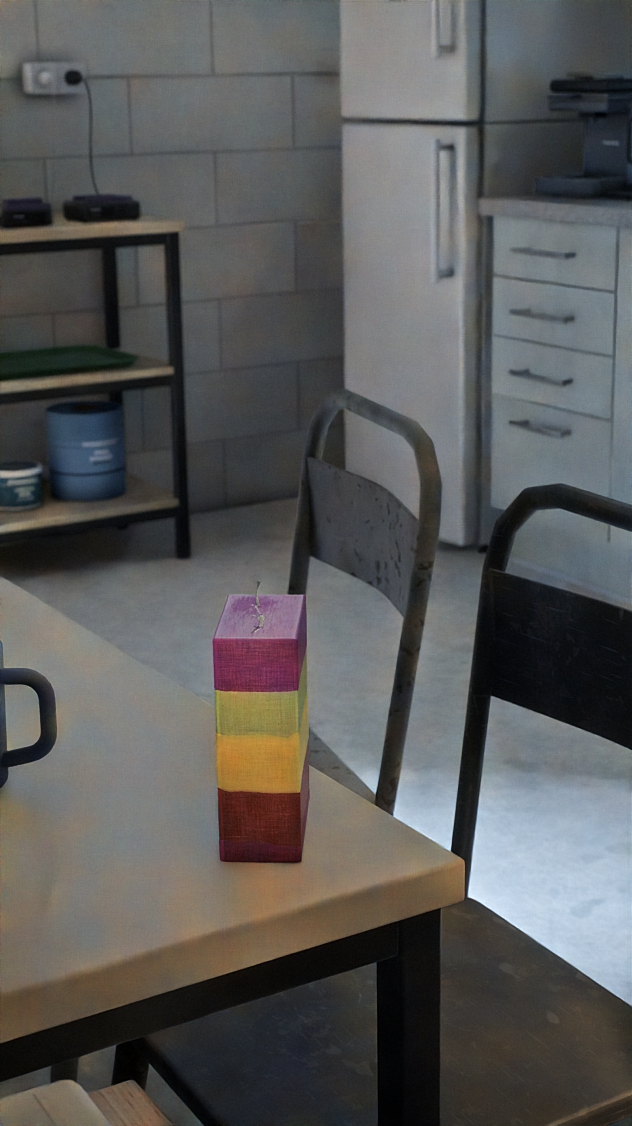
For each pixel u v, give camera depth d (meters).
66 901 0.991
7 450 4.619
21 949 0.937
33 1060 0.923
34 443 4.655
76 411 4.413
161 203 4.694
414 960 1.046
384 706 3.415
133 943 0.942
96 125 4.549
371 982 1.476
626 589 4.058
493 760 3.137
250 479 5.031
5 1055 0.914
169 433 4.860
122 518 4.369
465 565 4.389
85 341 4.667
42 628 1.488
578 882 2.658
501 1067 1.347
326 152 4.925
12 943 0.944
